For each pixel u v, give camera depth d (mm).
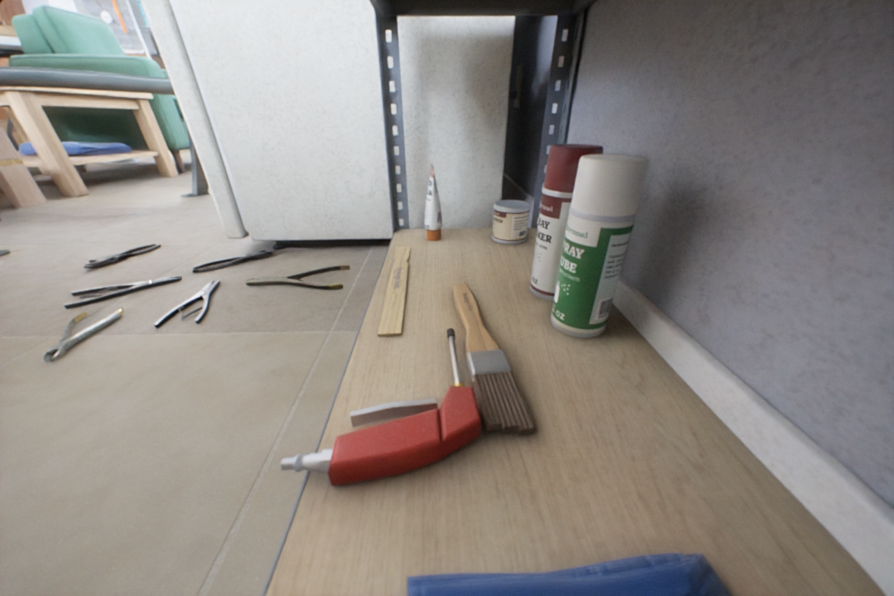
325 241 967
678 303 356
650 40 400
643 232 416
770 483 240
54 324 587
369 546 204
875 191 200
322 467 234
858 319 208
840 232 216
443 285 517
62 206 1338
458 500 229
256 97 709
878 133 198
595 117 537
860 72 206
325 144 757
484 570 193
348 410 299
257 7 639
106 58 1820
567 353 369
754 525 216
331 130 744
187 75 690
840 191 216
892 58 191
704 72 321
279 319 598
